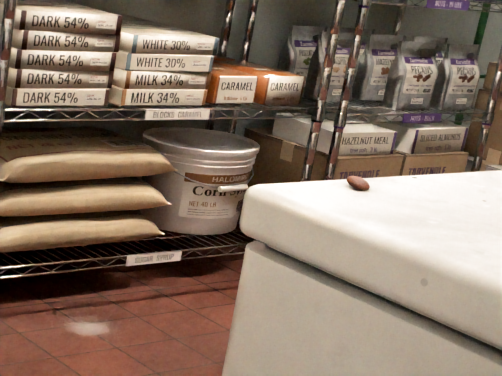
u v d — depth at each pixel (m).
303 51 3.274
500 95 3.622
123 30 2.656
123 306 2.831
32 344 2.526
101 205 2.748
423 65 3.238
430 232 0.919
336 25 2.925
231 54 3.365
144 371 2.457
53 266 3.064
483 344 0.847
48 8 2.516
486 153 3.673
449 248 0.879
